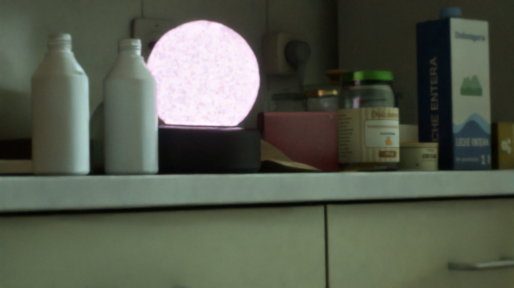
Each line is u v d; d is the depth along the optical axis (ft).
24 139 4.814
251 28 6.477
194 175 3.837
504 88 5.795
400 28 6.315
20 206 3.427
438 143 5.014
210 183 3.871
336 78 5.865
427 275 4.616
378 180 4.368
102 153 5.727
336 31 6.886
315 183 4.167
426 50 5.069
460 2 6.006
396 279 4.505
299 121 5.103
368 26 6.493
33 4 5.624
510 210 4.955
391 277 4.488
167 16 6.120
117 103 3.831
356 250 4.375
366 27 6.504
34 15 5.625
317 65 6.781
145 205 3.709
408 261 4.550
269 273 4.104
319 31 6.800
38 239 3.535
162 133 3.994
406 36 6.282
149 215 3.793
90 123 5.263
